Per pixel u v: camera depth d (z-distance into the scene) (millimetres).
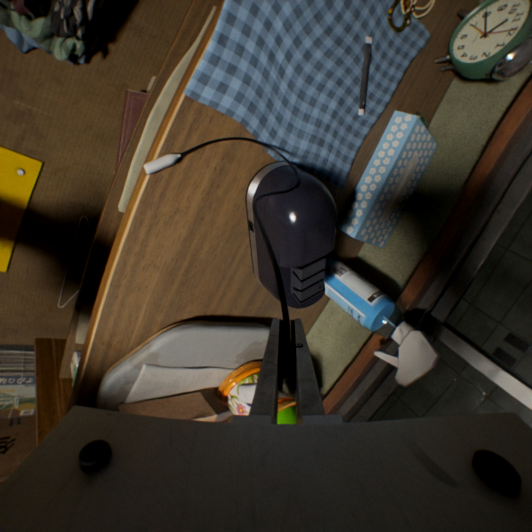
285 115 361
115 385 394
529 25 358
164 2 766
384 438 53
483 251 471
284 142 381
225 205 385
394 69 414
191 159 328
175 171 325
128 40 773
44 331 1091
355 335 611
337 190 485
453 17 425
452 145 516
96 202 976
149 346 402
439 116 540
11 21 590
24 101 715
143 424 60
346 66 367
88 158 889
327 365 645
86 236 1014
